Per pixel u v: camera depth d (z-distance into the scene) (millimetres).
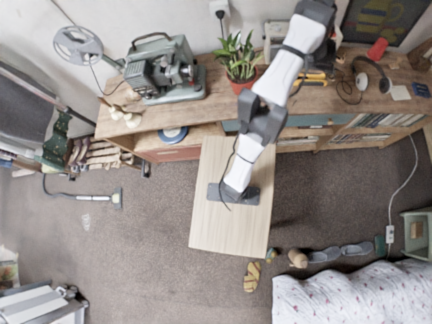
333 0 272
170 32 693
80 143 1379
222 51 530
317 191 1254
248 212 678
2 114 525
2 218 1962
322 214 1213
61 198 1708
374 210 1125
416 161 1098
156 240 1410
